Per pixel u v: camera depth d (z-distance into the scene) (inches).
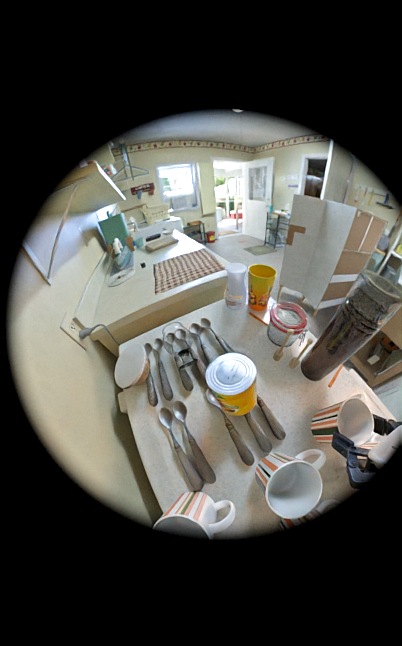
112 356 18.83
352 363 43.20
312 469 4.77
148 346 14.77
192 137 55.83
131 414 10.08
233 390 7.23
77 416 7.31
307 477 5.10
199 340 15.20
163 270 22.22
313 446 7.68
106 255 28.15
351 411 7.30
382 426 4.65
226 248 116.82
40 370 5.73
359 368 38.70
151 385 11.32
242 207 135.25
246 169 91.10
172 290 18.11
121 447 10.01
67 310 11.15
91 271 19.71
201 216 113.55
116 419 12.17
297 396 10.66
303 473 5.59
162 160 64.01
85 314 13.83
